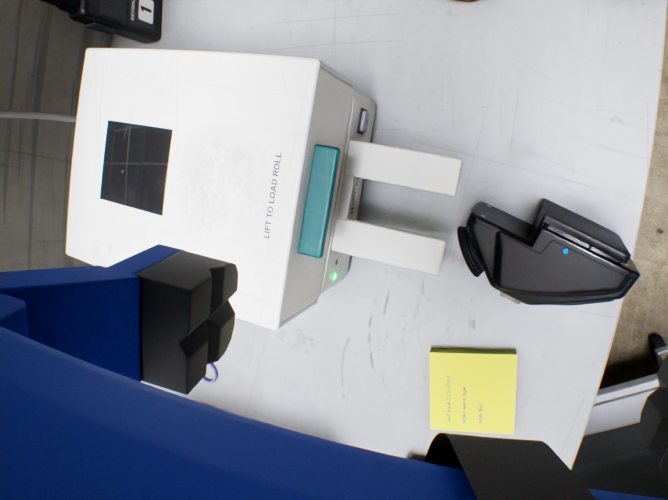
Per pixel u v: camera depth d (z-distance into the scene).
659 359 0.884
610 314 0.341
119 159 0.317
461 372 0.379
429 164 0.319
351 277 0.418
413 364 0.404
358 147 0.336
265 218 0.279
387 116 0.394
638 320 0.978
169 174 0.302
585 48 0.331
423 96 0.382
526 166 0.357
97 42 0.485
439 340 0.394
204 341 0.069
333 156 0.275
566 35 0.335
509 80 0.355
